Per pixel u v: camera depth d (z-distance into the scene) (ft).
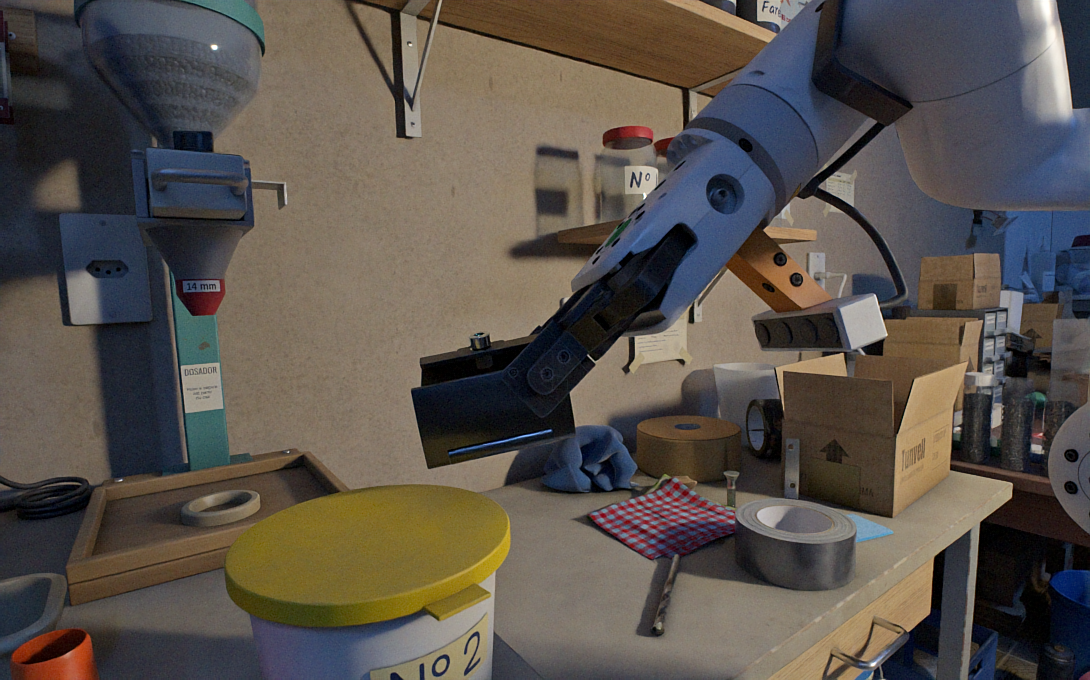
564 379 0.930
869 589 1.836
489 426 0.945
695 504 2.512
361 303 2.512
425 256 2.671
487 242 2.857
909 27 0.805
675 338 3.640
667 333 3.594
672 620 1.681
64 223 1.878
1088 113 0.886
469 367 1.038
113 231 1.957
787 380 2.637
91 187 1.938
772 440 3.124
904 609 2.262
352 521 0.863
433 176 2.667
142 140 2.013
